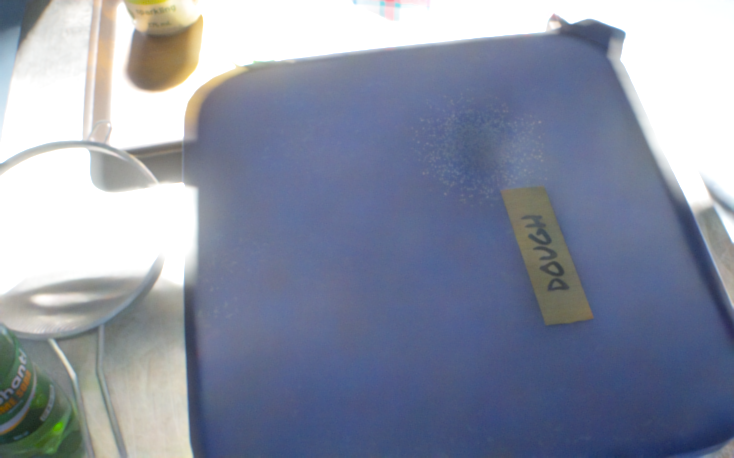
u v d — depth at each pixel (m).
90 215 0.679
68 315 0.628
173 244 0.663
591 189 0.500
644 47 1.104
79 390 0.562
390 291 0.463
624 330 0.450
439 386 0.433
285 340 0.446
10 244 0.664
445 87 0.545
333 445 0.416
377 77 0.550
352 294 0.461
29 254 0.659
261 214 0.490
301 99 0.540
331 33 0.763
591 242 0.480
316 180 0.504
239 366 0.438
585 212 0.491
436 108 0.535
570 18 0.808
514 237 0.482
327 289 0.463
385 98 0.540
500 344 0.446
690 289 0.464
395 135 0.523
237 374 0.436
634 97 0.540
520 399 0.429
